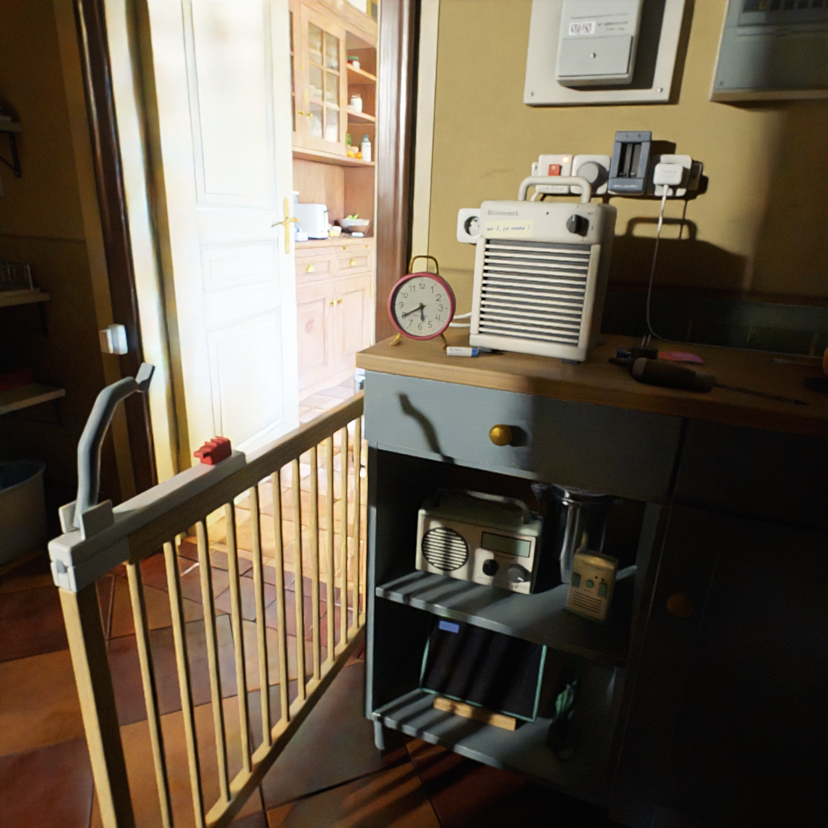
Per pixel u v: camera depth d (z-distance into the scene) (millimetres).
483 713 1172
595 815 1113
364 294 3682
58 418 1895
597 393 799
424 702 1221
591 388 800
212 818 979
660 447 799
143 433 1748
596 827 1091
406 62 1146
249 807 1102
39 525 1888
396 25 1141
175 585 794
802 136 963
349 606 1668
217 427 2015
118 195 1524
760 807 907
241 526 2058
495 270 915
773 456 748
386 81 1179
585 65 974
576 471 855
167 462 1823
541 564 1164
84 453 628
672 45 972
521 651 1175
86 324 1727
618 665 947
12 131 1611
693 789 943
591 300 854
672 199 1060
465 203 1204
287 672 1129
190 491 776
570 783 1059
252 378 2179
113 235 1569
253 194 2029
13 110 1596
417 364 891
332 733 1264
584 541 1014
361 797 1129
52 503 2022
